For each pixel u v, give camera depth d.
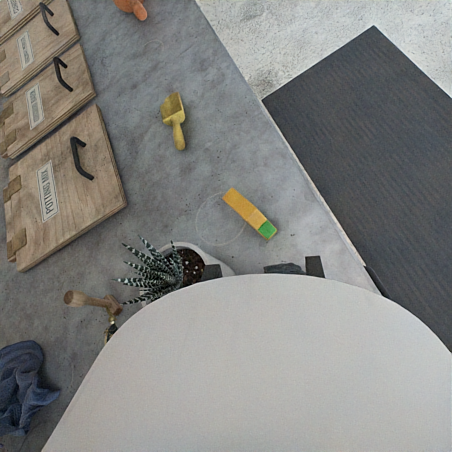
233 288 0.063
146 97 0.695
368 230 1.301
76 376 0.547
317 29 1.717
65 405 0.538
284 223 0.482
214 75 0.634
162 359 0.052
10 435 0.563
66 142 0.727
